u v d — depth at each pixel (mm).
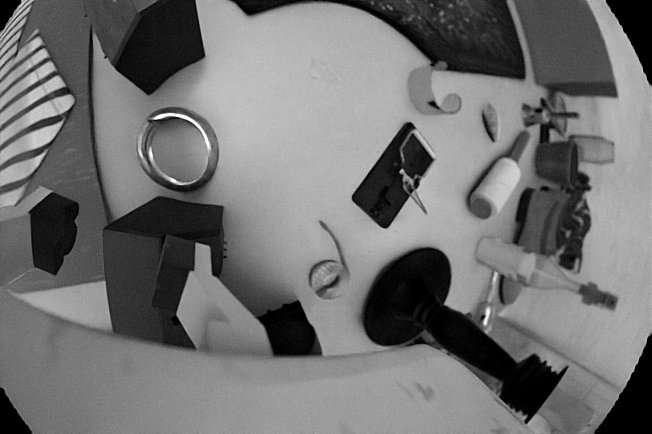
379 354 52
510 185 289
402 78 252
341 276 260
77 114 144
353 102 239
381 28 231
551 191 398
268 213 234
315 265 262
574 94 416
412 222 297
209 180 210
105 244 95
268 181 228
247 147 215
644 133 208
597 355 400
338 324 291
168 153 192
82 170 157
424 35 233
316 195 247
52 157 141
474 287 388
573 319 576
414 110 266
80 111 145
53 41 109
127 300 103
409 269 309
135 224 113
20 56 86
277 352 180
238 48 192
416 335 338
